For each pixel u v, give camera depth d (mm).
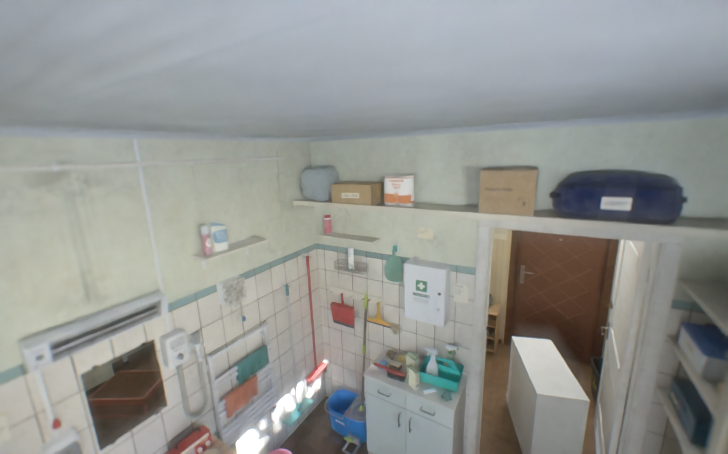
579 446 2344
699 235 1398
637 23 387
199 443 1858
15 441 1337
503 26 385
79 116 1018
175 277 1865
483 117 1481
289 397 2851
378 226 2595
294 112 1093
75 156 1427
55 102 768
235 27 360
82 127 1348
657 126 1600
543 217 1708
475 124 1872
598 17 364
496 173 1813
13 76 531
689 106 1299
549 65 573
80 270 1477
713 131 1502
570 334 3752
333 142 2663
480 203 1890
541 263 3761
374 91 765
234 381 2303
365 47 442
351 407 2895
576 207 1664
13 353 1309
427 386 2340
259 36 387
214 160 1990
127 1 293
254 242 2174
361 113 1174
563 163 1841
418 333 2599
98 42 392
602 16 361
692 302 1665
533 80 696
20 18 321
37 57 440
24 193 1297
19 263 1302
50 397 1422
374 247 2658
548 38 430
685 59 561
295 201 2650
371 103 949
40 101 752
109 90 657
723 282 1587
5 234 1261
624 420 1987
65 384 1465
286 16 334
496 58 518
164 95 729
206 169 1976
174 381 1914
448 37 413
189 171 1884
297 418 2800
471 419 2483
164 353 1800
